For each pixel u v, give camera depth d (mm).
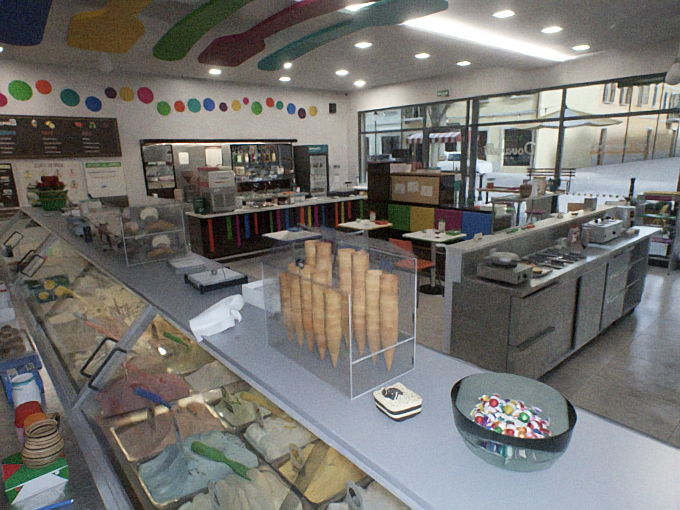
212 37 5501
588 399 3189
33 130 6865
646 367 3625
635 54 6281
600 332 4260
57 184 4378
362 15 4014
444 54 6028
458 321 3243
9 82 6616
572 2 4259
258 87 9277
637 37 5794
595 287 3765
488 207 5985
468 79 8286
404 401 870
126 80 7624
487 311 3039
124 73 7587
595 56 6654
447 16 4564
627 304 4646
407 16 4078
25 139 6818
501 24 4931
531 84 7427
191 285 1771
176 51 4757
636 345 4017
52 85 6959
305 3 3665
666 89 42444
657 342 4069
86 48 4399
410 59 7153
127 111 7710
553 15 4661
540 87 7325
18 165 6822
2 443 1401
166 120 8161
